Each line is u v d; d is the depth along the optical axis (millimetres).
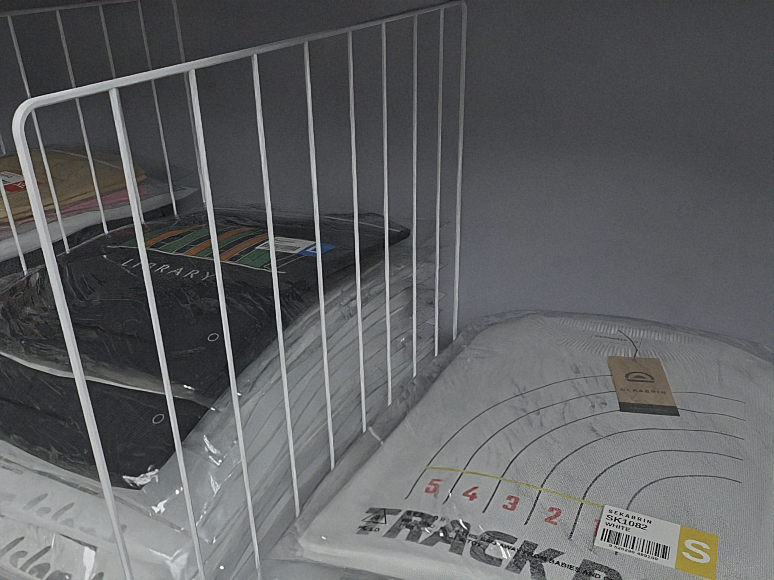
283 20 822
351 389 643
